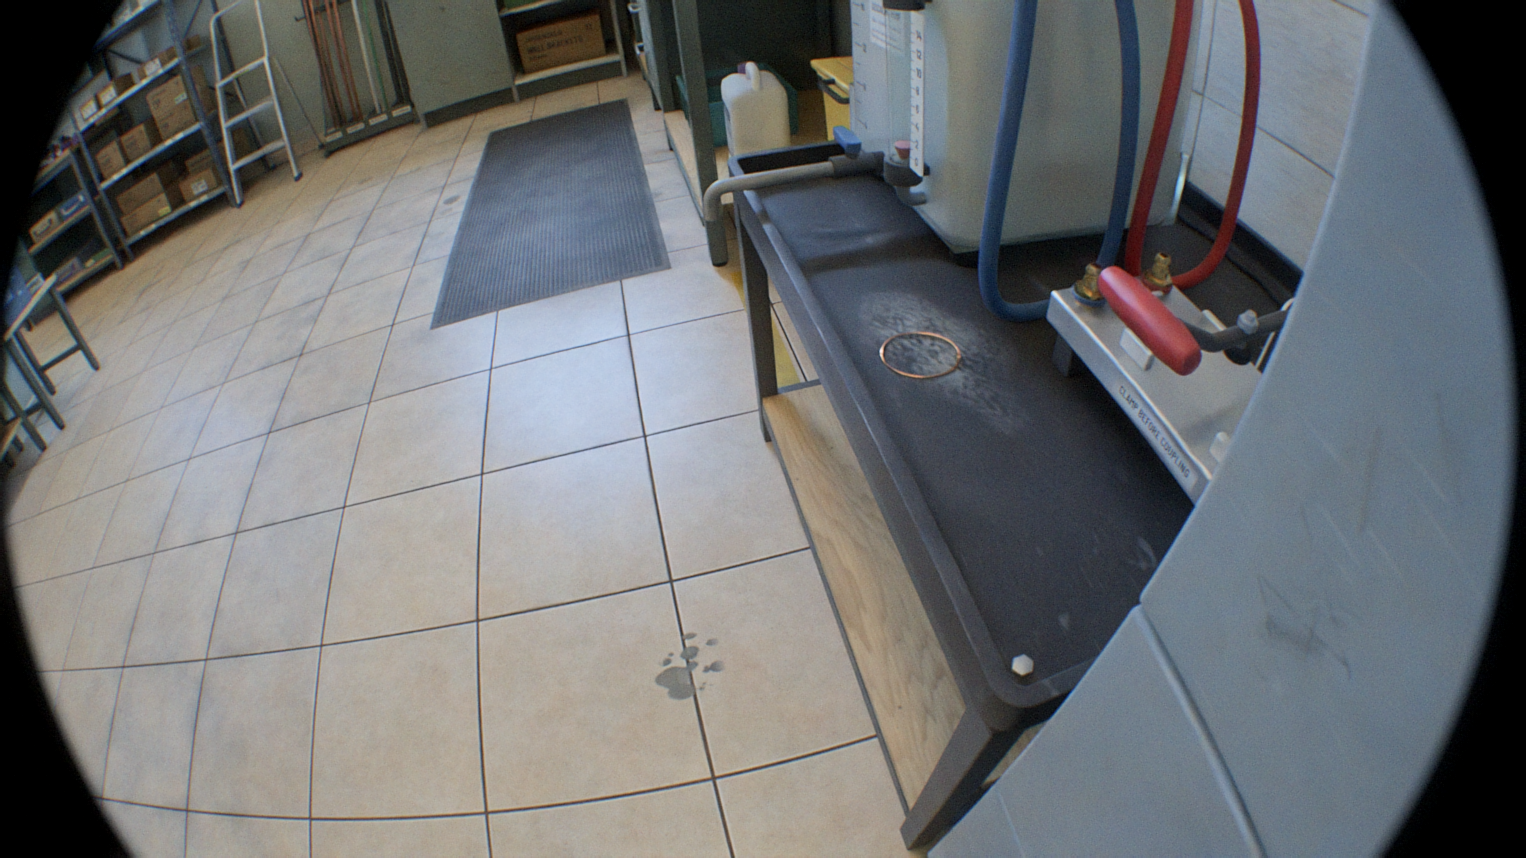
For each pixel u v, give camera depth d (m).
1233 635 0.140
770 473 1.074
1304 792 0.107
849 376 0.491
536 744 0.775
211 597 0.949
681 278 1.501
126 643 0.860
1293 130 0.530
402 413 1.265
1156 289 0.472
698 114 1.255
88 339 1.946
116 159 2.154
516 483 1.103
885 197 0.759
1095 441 0.468
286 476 1.165
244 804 0.671
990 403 0.506
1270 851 0.116
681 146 1.732
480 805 0.711
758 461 1.094
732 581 0.939
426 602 0.940
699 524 1.015
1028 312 0.562
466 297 1.547
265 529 1.065
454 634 0.898
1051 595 0.384
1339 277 0.091
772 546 0.976
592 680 0.841
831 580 0.809
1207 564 0.150
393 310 1.566
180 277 2.125
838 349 0.514
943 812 0.498
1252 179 0.625
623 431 1.170
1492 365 0.057
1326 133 0.482
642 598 0.929
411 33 2.391
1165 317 0.302
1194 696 0.158
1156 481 0.434
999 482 0.451
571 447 1.153
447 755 0.761
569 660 0.864
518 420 1.215
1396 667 0.082
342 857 0.637
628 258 1.582
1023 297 0.600
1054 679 0.313
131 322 1.927
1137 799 0.190
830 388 0.539
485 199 1.976
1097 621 0.366
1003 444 0.475
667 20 1.787
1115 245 0.528
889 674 0.712
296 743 0.757
